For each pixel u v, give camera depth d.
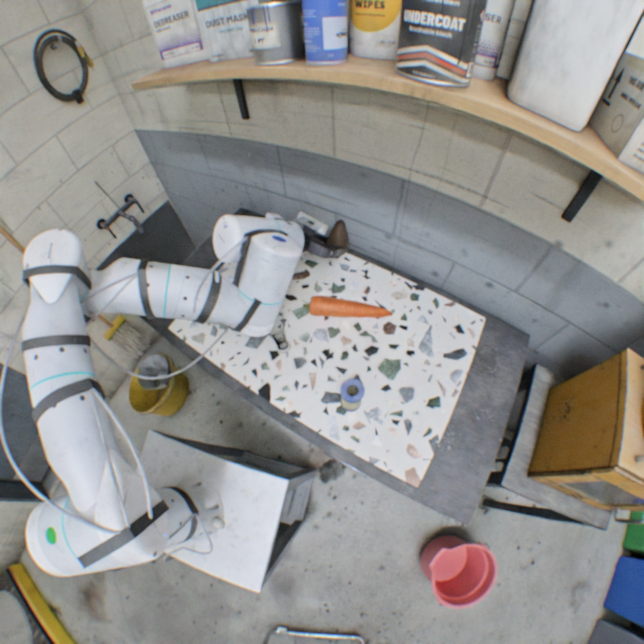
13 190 0.636
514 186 0.486
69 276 0.302
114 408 1.570
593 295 0.540
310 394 0.711
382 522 1.257
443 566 1.104
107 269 0.404
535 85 0.208
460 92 0.251
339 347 0.771
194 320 0.506
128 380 1.668
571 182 0.397
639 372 0.402
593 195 0.383
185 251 1.723
